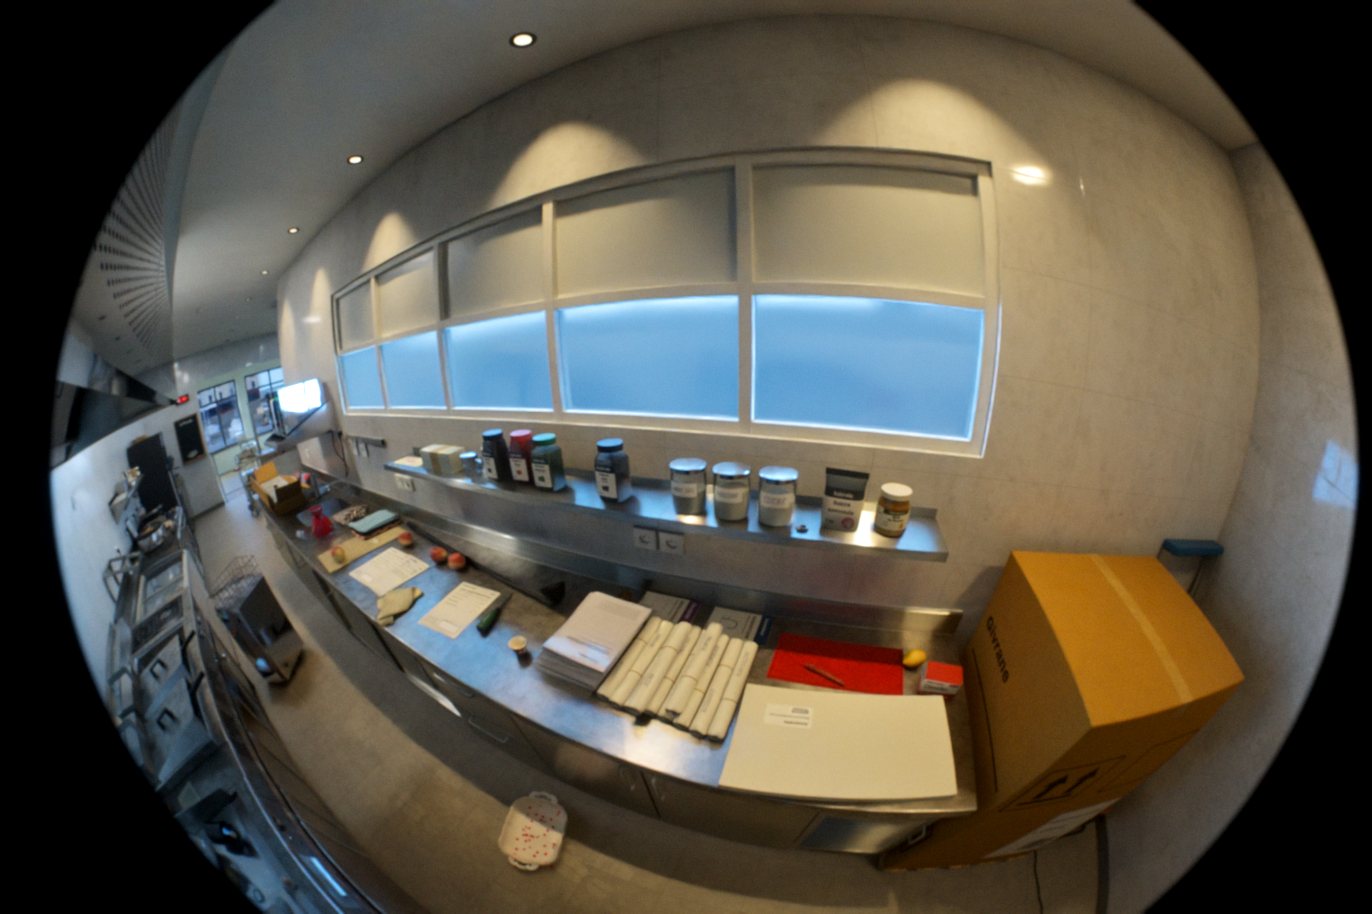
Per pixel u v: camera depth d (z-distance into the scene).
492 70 0.711
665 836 1.050
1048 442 0.819
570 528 1.468
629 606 1.198
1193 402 0.556
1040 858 0.511
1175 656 0.345
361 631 1.612
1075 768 0.359
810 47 0.606
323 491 2.209
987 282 0.763
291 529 1.638
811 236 0.896
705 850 0.985
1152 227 0.447
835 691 0.942
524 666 1.025
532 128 0.931
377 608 1.165
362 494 2.119
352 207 1.332
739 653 1.091
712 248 0.989
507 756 1.360
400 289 1.433
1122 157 0.393
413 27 0.321
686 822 0.953
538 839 0.951
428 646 1.036
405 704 1.508
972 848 0.567
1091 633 0.526
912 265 0.839
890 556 0.882
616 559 1.445
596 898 0.717
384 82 0.522
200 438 2.930
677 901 0.738
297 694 1.244
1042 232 0.634
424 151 1.076
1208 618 0.517
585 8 0.493
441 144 1.042
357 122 0.672
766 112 0.745
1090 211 0.540
